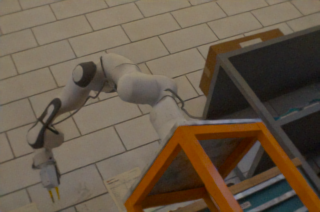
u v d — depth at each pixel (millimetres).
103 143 2800
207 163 1336
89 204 2544
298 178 1506
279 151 1567
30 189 2558
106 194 2593
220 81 2746
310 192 1482
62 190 2578
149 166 1503
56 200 2536
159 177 1511
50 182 2177
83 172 2663
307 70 3162
